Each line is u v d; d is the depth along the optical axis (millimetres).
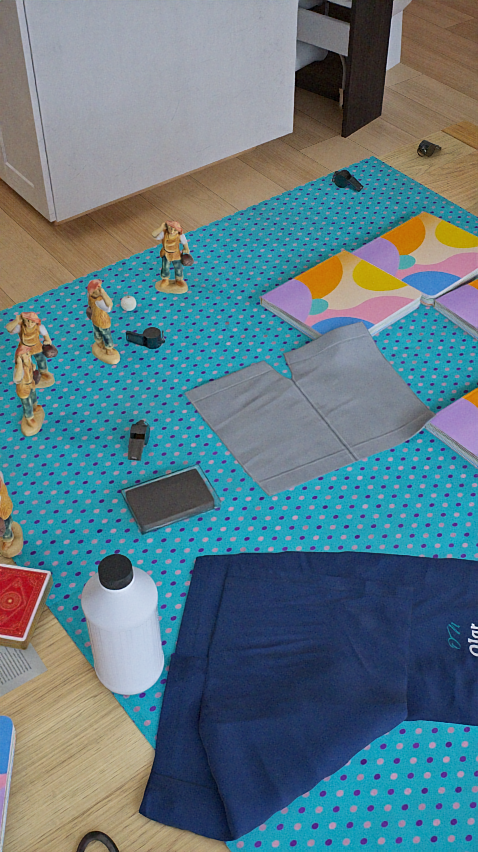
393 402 1241
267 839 842
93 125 2612
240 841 841
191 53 2676
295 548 1074
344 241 1508
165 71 2657
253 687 941
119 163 2741
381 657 969
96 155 2675
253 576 1042
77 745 907
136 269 1454
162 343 1317
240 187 3029
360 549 1073
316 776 868
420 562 1058
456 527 1096
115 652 875
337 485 1142
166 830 849
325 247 1496
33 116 2482
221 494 1132
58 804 866
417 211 1571
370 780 881
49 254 2766
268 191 3012
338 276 1410
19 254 2766
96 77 2530
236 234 1522
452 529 1094
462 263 1432
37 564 1058
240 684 944
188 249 1360
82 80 2509
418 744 906
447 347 1324
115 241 2813
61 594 1029
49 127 2529
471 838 842
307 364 1293
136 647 875
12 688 950
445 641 985
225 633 990
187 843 841
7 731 895
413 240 1478
